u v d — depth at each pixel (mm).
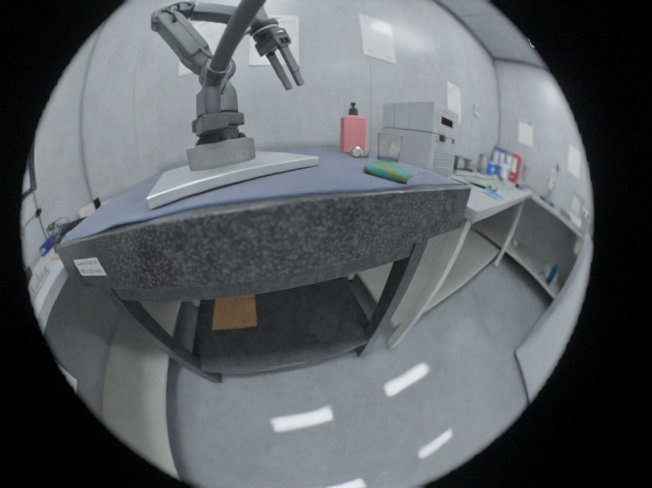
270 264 207
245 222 174
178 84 450
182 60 180
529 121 507
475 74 655
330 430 358
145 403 203
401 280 392
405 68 628
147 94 408
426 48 552
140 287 171
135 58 259
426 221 252
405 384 499
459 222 294
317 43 510
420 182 249
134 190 322
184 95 488
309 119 693
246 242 185
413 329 766
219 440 249
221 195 202
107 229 134
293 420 409
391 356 654
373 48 549
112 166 478
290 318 694
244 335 606
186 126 559
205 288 253
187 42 146
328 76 608
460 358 506
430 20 402
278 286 290
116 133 418
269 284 282
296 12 393
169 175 287
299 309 737
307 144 746
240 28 97
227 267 193
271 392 530
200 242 170
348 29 480
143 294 224
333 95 659
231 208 168
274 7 355
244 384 550
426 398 392
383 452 200
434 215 252
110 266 140
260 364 499
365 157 477
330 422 395
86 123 267
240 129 640
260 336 609
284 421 402
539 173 599
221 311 698
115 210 196
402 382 513
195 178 216
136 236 141
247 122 634
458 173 693
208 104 186
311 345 579
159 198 171
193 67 199
